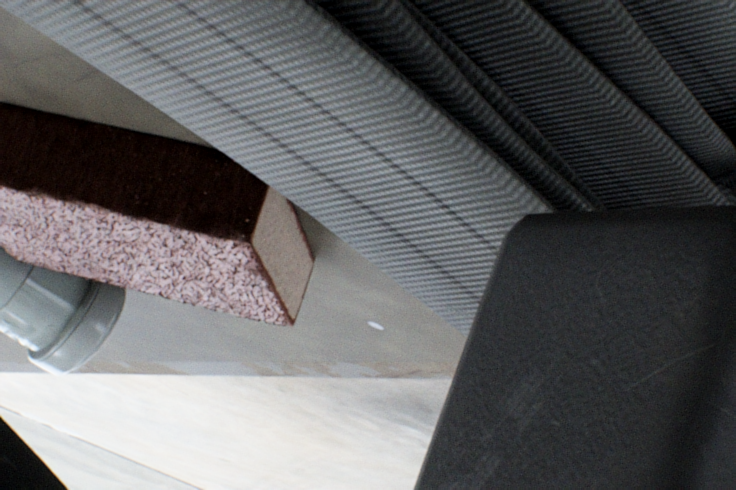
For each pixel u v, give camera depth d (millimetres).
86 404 4713
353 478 4544
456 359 451
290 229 352
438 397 3040
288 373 584
